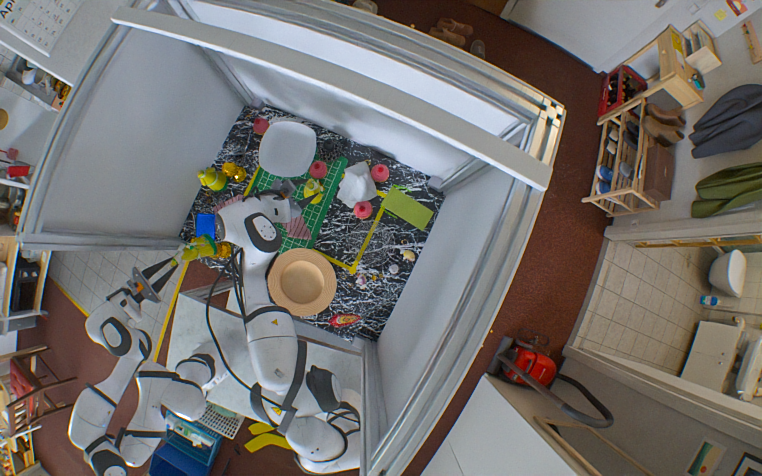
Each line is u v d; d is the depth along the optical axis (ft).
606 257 5.988
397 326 2.853
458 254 2.147
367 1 6.412
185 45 2.271
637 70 5.566
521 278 5.977
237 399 3.507
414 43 1.422
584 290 5.909
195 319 3.643
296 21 1.511
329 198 3.620
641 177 4.489
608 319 5.801
